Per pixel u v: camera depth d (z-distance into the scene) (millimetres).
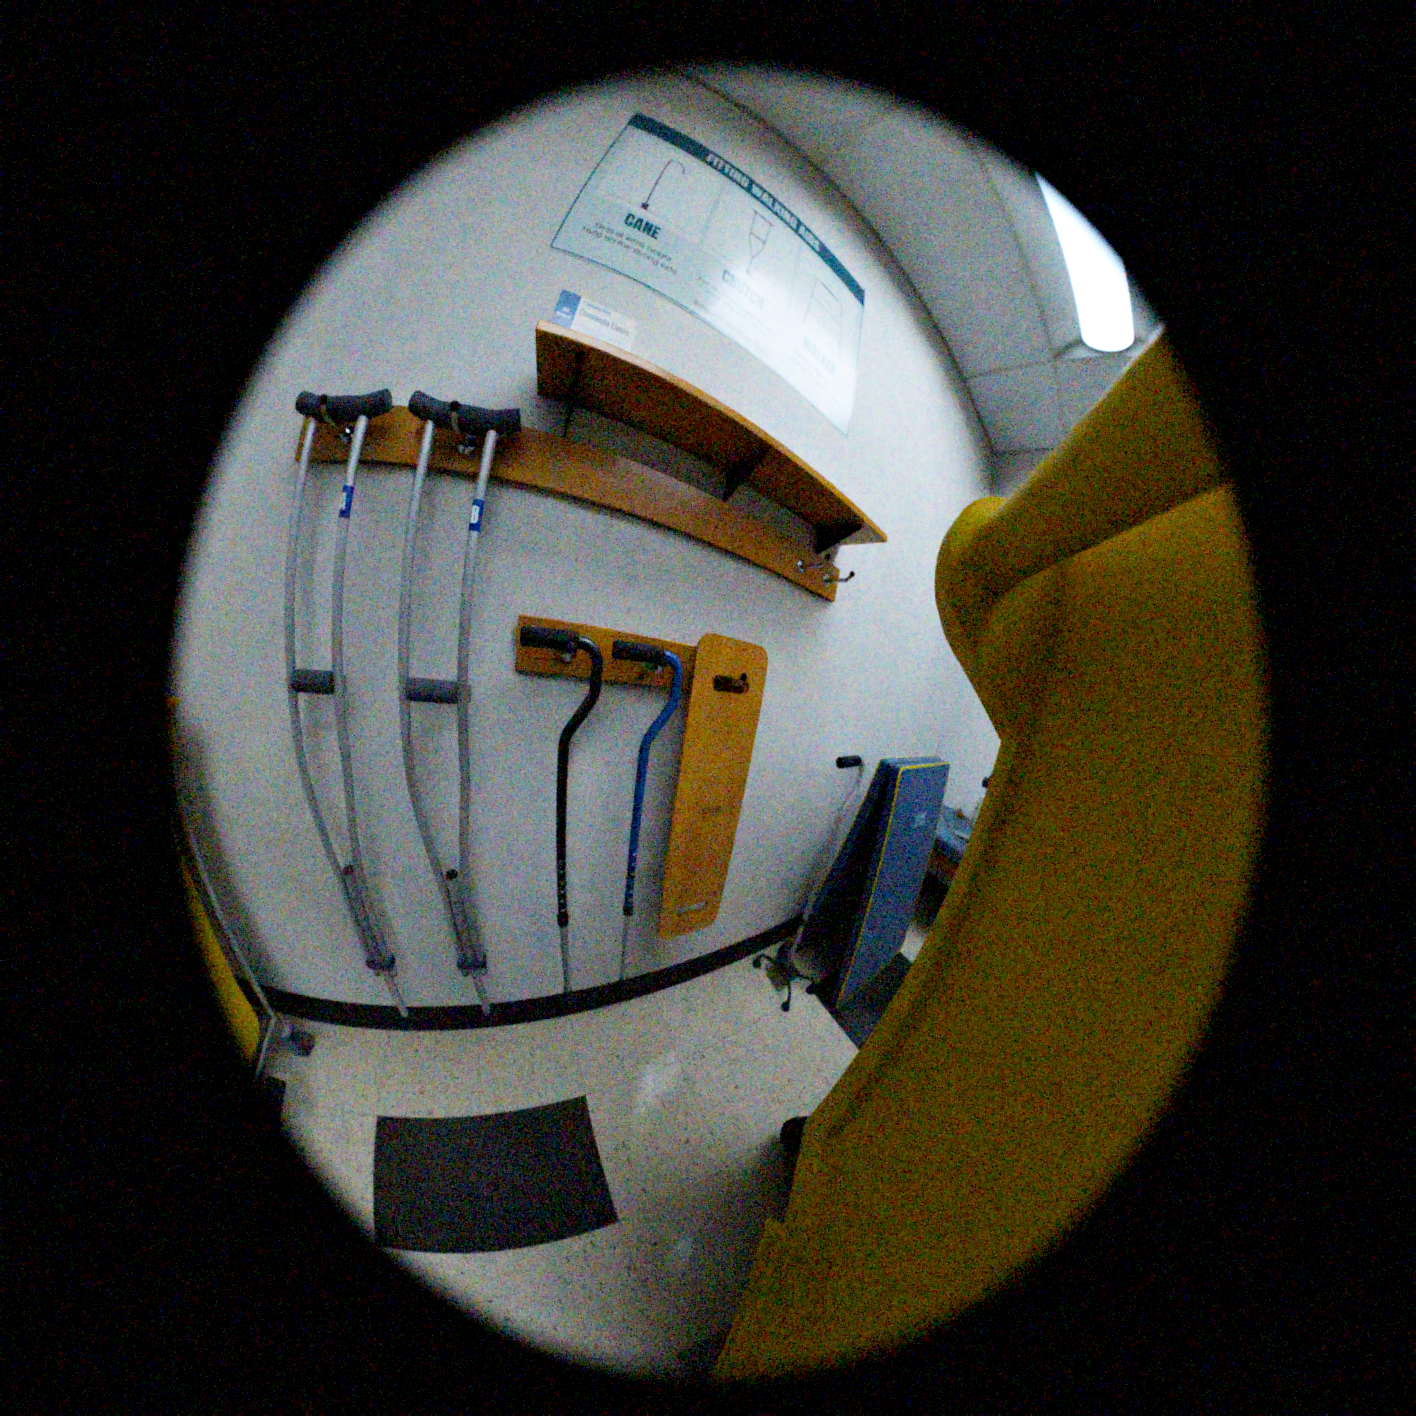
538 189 191
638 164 237
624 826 717
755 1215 381
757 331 527
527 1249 202
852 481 799
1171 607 81
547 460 420
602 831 689
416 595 378
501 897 589
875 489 858
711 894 826
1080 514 106
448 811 490
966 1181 106
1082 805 164
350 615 315
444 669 436
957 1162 128
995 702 276
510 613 478
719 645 649
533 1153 397
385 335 191
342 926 370
